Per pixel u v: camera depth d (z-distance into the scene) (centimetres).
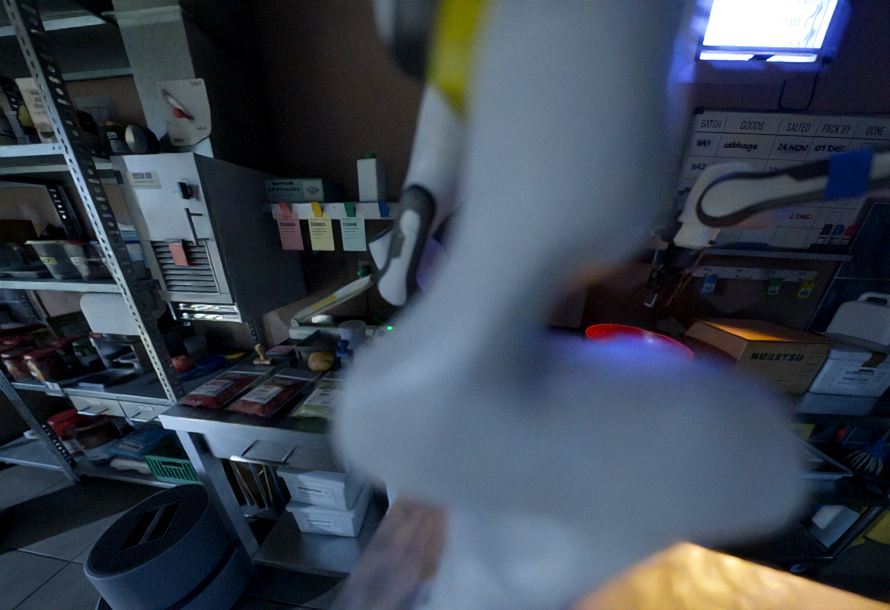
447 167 33.1
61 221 113.5
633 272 105.9
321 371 80.7
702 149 87.0
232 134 81.5
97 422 118.4
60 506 111.4
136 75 69.4
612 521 10.5
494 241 10.5
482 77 11.7
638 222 9.7
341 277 117.7
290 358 84.6
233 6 77.4
